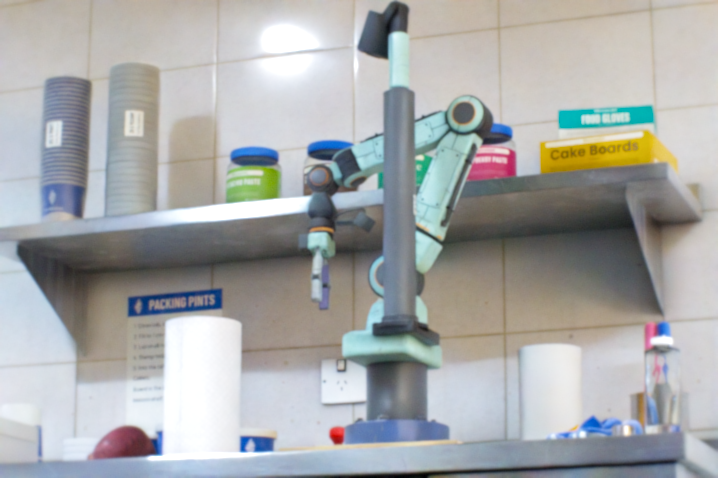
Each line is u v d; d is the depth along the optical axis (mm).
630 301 3384
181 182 3774
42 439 3755
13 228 3521
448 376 3476
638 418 3125
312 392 3567
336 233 3458
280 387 3593
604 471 2680
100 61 3911
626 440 2657
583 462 2672
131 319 3743
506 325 3459
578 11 3549
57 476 2973
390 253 2942
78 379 3756
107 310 3768
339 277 3602
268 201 3339
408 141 2986
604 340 3385
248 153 3450
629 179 3107
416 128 3094
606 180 3122
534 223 3382
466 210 3292
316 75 3719
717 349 3306
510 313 3461
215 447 2954
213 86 3798
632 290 3387
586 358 3389
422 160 3337
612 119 3225
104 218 3453
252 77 3771
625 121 3219
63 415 3750
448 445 2751
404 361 2981
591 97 3500
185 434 2957
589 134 3228
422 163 3335
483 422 3432
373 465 2786
